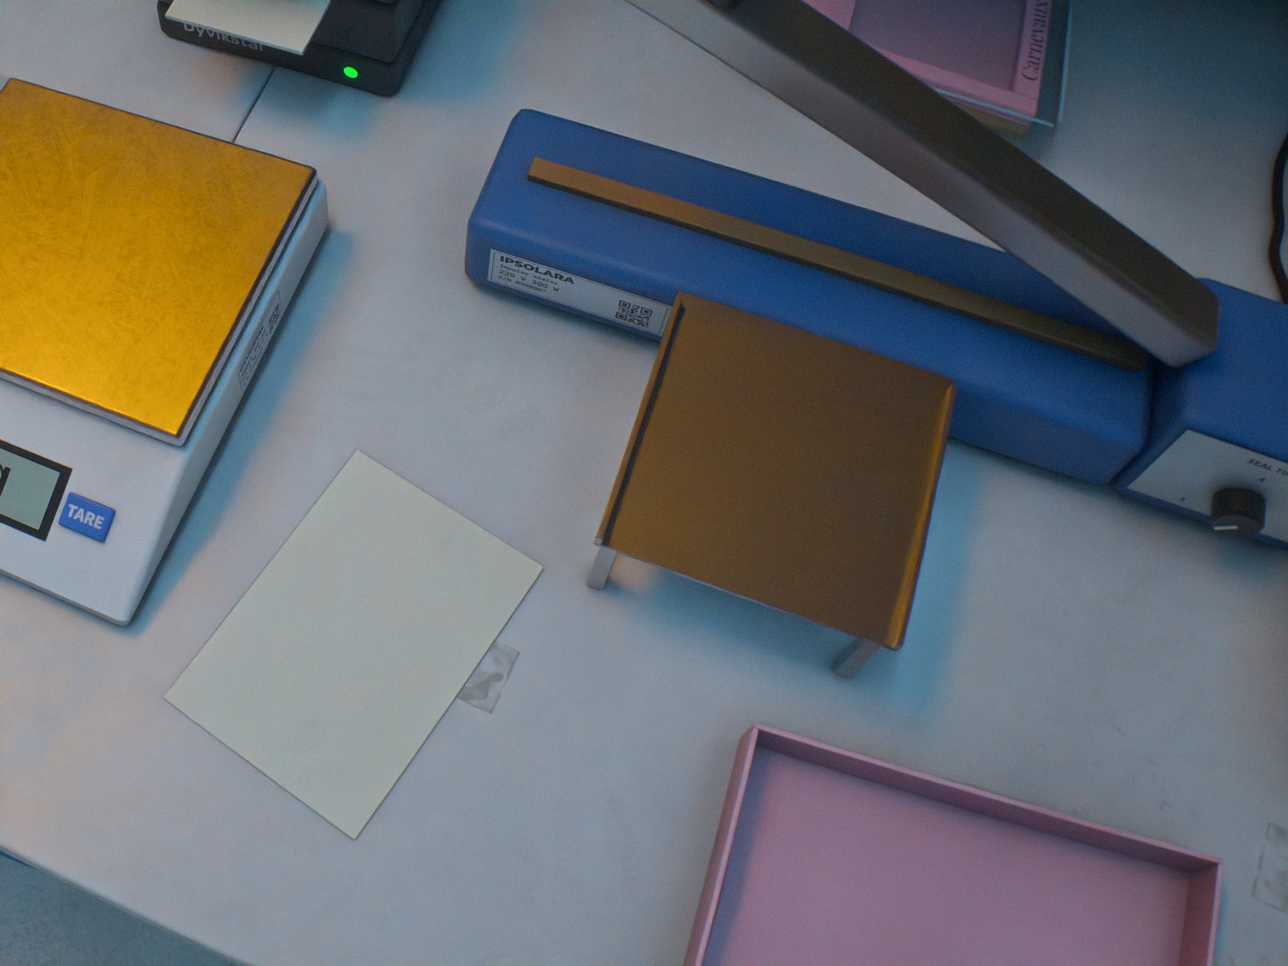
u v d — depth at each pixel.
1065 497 0.597
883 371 0.577
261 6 0.718
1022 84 0.695
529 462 0.639
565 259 0.635
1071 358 0.573
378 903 0.540
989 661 0.562
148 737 0.588
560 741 0.568
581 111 0.748
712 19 0.507
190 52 0.801
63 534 0.619
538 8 0.792
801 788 0.542
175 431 0.607
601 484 0.629
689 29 0.516
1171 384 0.547
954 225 0.683
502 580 0.609
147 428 0.611
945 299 0.591
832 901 0.515
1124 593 0.569
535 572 0.609
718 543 0.545
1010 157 0.518
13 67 0.810
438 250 0.709
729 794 0.539
